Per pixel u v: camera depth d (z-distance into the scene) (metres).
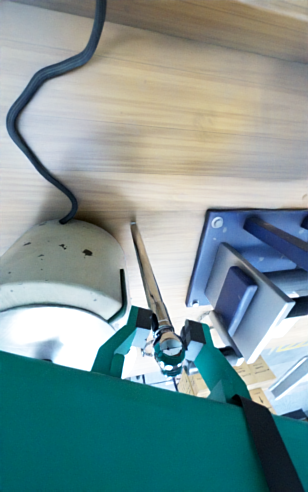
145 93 0.183
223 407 0.067
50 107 0.173
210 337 0.104
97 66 0.165
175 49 0.170
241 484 0.051
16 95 0.164
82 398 0.058
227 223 0.272
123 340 0.088
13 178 0.197
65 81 0.166
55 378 0.061
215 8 0.128
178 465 0.051
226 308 0.253
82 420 0.054
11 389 0.056
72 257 0.154
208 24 0.145
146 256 0.173
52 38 0.151
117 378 0.067
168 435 0.056
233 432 0.061
